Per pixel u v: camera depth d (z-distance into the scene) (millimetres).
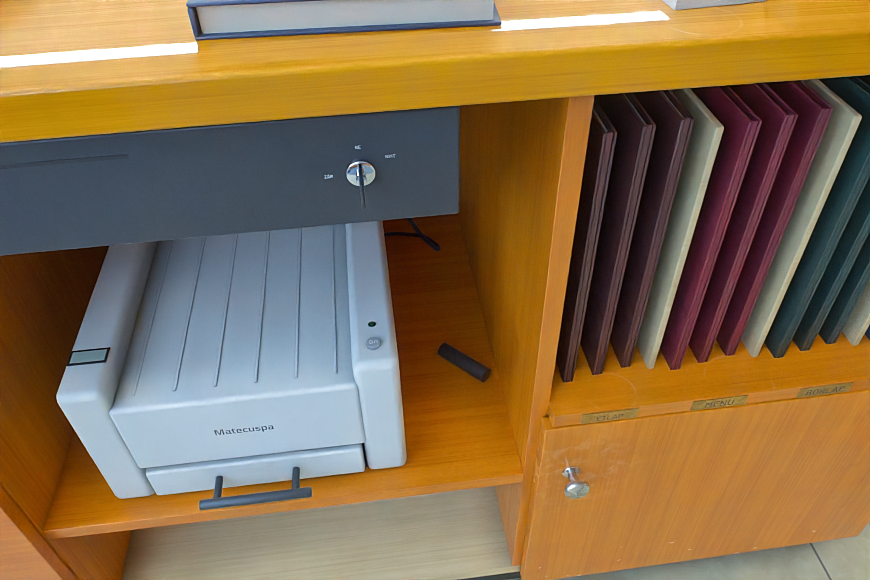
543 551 957
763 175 628
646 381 782
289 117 461
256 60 450
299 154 497
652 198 659
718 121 591
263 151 491
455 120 494
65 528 811
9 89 427
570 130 533
